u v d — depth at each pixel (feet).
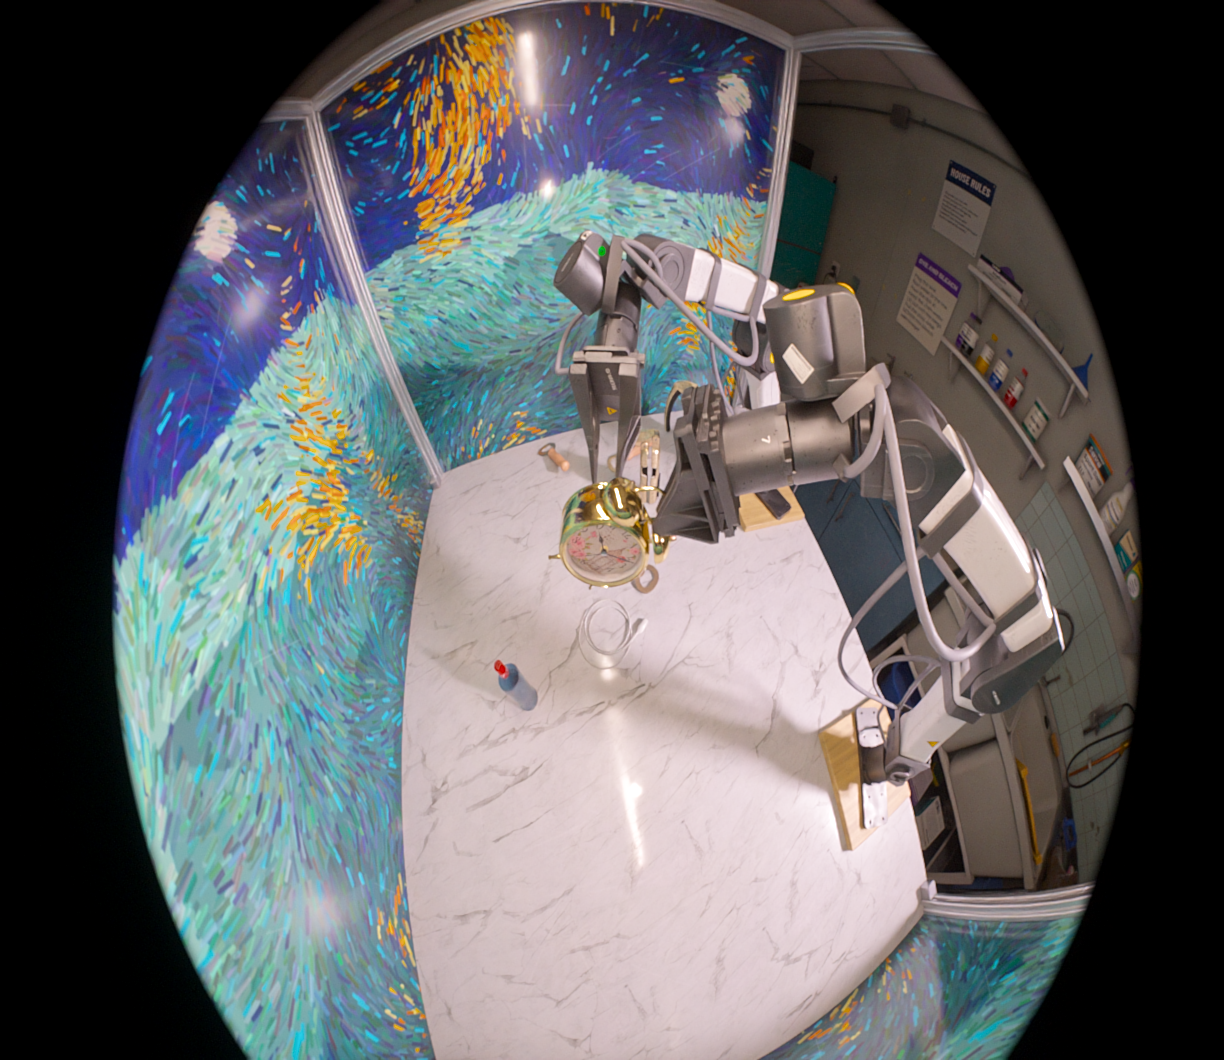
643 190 1.457
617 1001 1.074
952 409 2.627
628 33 0.582
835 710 1.704
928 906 0.979
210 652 0.380
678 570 2.176
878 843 1.298
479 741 1.679
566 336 1.116
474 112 0.779
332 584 1.194
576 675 1.864
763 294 1.092
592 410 1.023
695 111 1.024
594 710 1.773
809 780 1.537
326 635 1.107
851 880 1.236
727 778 1.586
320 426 1.075
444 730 1.696
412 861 1.325
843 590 4.387
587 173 1.306
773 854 1.380
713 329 2.402
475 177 1.107
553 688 1.829
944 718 0.766
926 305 2.437
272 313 0.548
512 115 0.881
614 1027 1.003
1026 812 1.023
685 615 2.026
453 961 1.097
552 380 2.455
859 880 1.225
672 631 1.980
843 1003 0.874
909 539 0.411
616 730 1.723
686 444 0.699
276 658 0.741
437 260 1.409
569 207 1.460
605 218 1.573
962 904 0.705
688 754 1.655
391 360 1.712
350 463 1.384
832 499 4.261
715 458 0.691
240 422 0.500
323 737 0.961
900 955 0.872
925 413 0.392
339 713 1.115
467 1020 0.939
